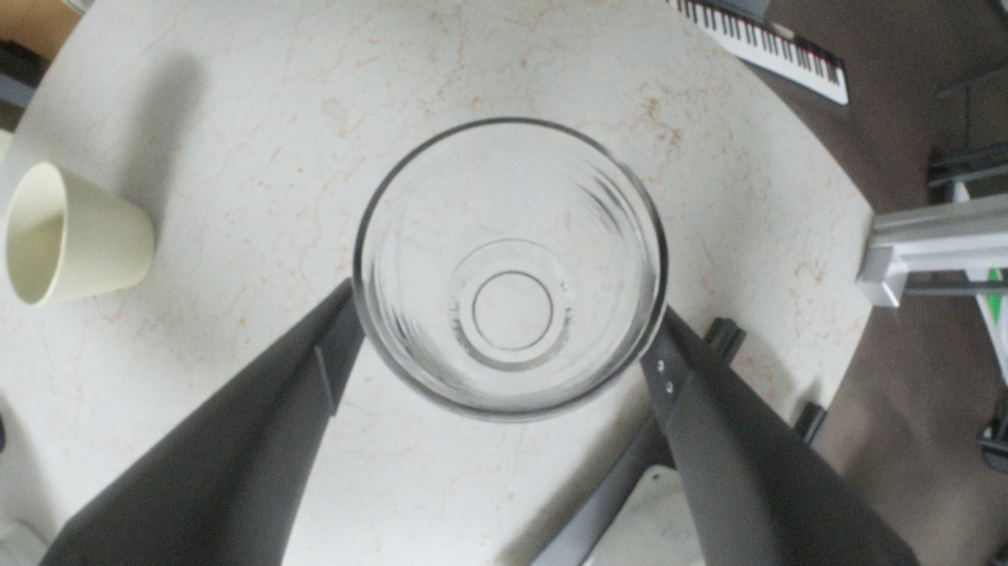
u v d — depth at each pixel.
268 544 0.052
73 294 0.152
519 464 0.256
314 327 0.085
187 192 0.236
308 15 0.247
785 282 0.278
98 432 0.219
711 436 0.074
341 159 0.249
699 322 0.269
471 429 0.254
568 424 0.259
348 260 0.248
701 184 0.272
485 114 0.258
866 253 0.288
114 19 0.223
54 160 0.216
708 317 0.270
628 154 0.267
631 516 0.229
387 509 0.247
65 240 0.130
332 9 0.249
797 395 0.278
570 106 0.264
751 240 0.275
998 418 1.333
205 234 0.238
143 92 0.230
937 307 1.210
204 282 0.237
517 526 0.255
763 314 0.275
